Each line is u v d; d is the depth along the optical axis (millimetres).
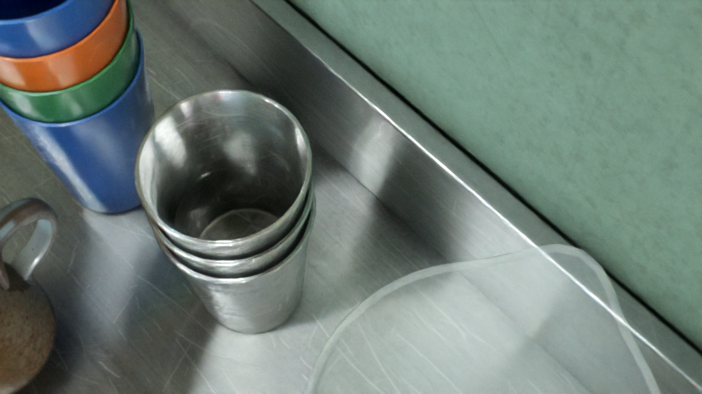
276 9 514
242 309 483
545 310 486
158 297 539
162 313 535
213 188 494
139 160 423
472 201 468
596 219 429
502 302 521
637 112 358
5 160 580
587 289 440
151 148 433
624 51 341
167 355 524
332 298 537
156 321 533
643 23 324
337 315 532
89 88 444
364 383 515
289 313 524
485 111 442
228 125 457
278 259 443
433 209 511
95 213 563
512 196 462
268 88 581
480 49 411
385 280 541
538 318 499
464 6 399
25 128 472
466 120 461
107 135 481
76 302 538
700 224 373
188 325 531
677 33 315
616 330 441
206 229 512
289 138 444
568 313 468
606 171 398
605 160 394
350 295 537
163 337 528
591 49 354
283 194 491
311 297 537
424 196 509
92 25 420
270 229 407
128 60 458
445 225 512
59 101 444
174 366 521
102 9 420
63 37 411
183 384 516
